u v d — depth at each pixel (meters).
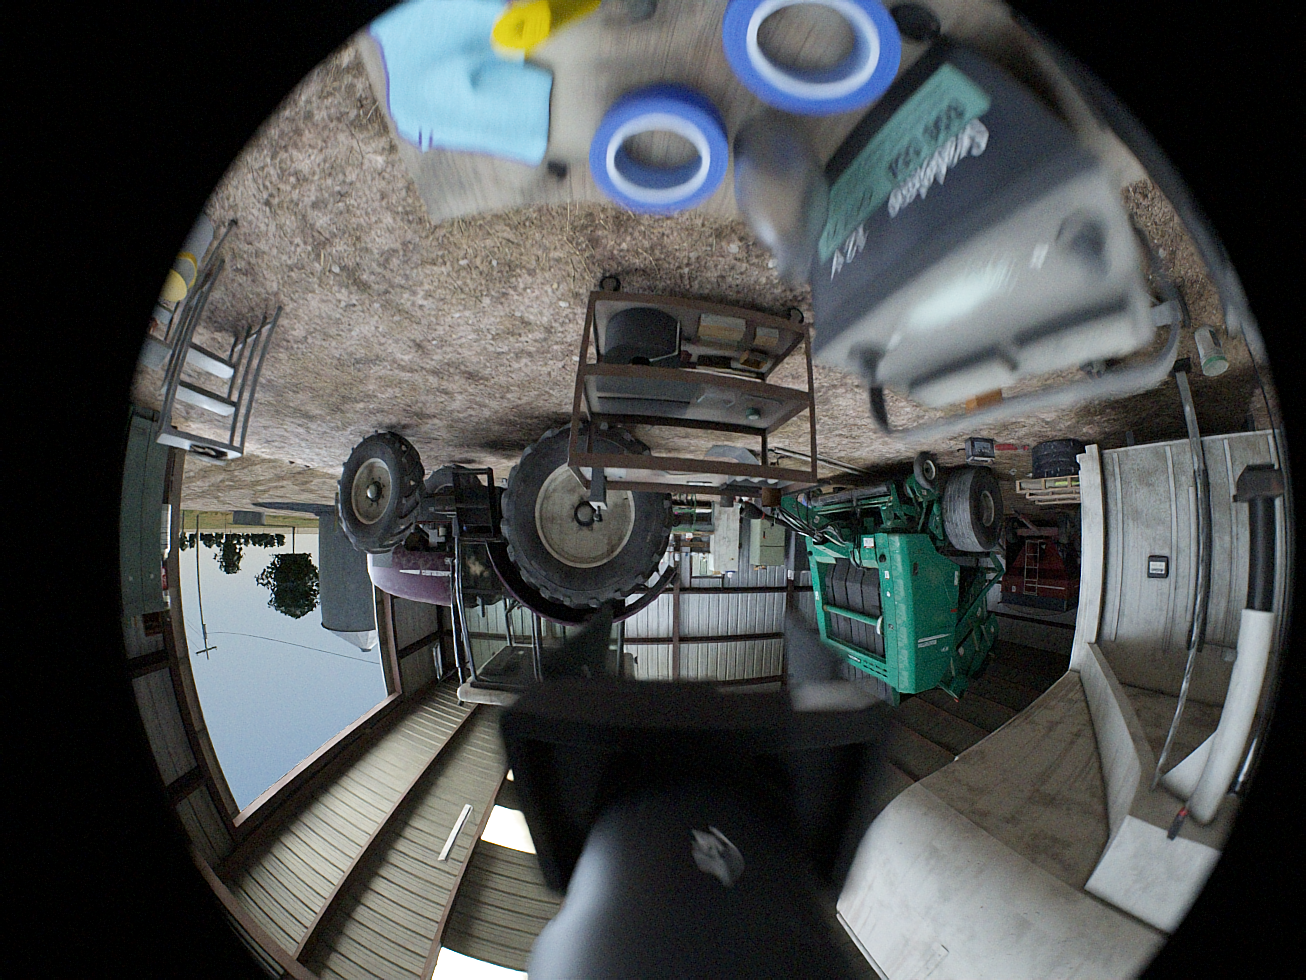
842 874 0.068
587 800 0.080
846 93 0.087
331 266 0.500
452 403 2.272
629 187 0.196
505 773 0.065
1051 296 0.091
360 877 1.456
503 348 1.643
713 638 10.012
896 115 0.091
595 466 1.155
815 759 0.080
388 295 0.868
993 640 4.605
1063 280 0.075
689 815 0.053
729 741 0.065
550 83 0.086
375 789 3.052
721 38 0.066
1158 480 0.683
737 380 1.273
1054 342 0.114
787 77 0.089
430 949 1.178
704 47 0.075
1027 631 9.844
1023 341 0.137
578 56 0.069
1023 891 0.298
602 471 1.294
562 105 0.115
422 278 0.875
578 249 0.995
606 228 0.906
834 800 0.081
